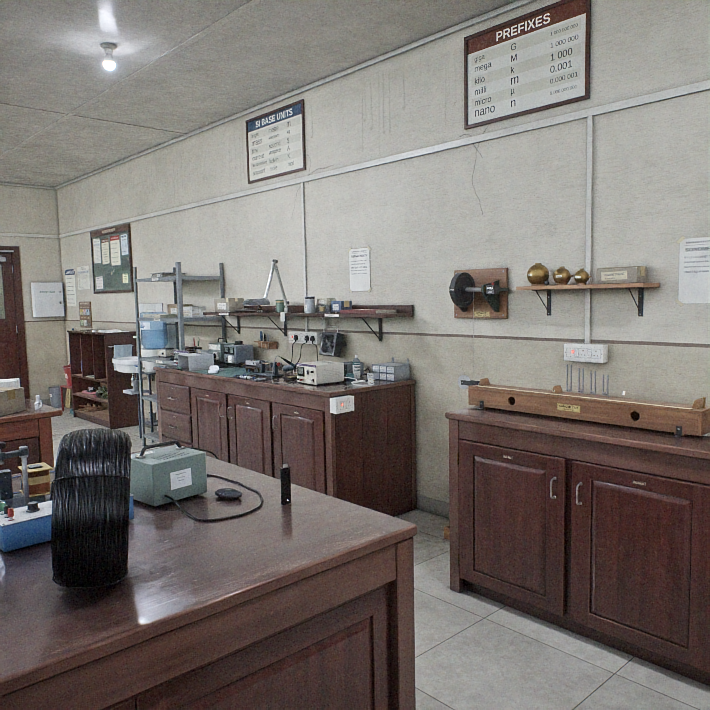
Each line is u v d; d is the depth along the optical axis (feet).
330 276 15.963
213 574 4.302
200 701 4.031
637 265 10.418
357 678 4.925
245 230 18.519
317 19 12.131
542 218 11.591
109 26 12.247
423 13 11.969
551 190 11.419
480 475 9.777
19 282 28.505
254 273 18.362
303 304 16.837
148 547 4.794
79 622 3.698
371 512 5.461
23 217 28.512
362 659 4.950
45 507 5.076
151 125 19.280
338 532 5.016
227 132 18.791
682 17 9.633
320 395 12.686
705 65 9.459
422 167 13.533
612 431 8.535
